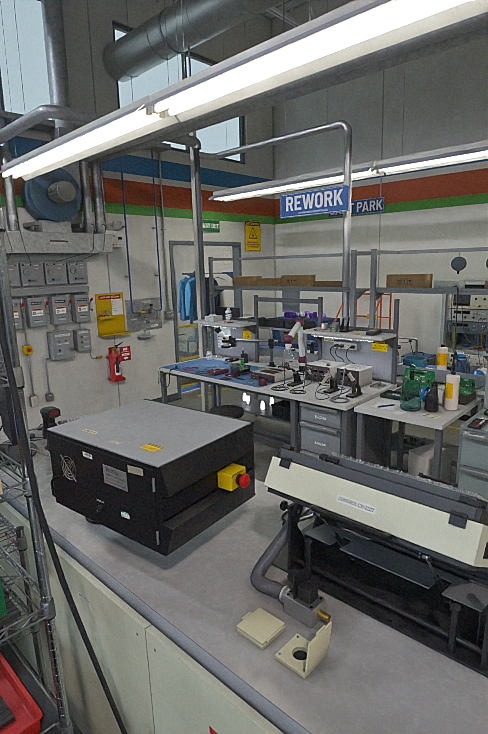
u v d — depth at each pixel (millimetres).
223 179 6755
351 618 1171
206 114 3654
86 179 5070
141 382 6151
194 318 8775
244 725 977
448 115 5602
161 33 4524
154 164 5878
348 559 1378
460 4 1668
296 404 3455
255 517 1663
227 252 8535
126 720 1404
